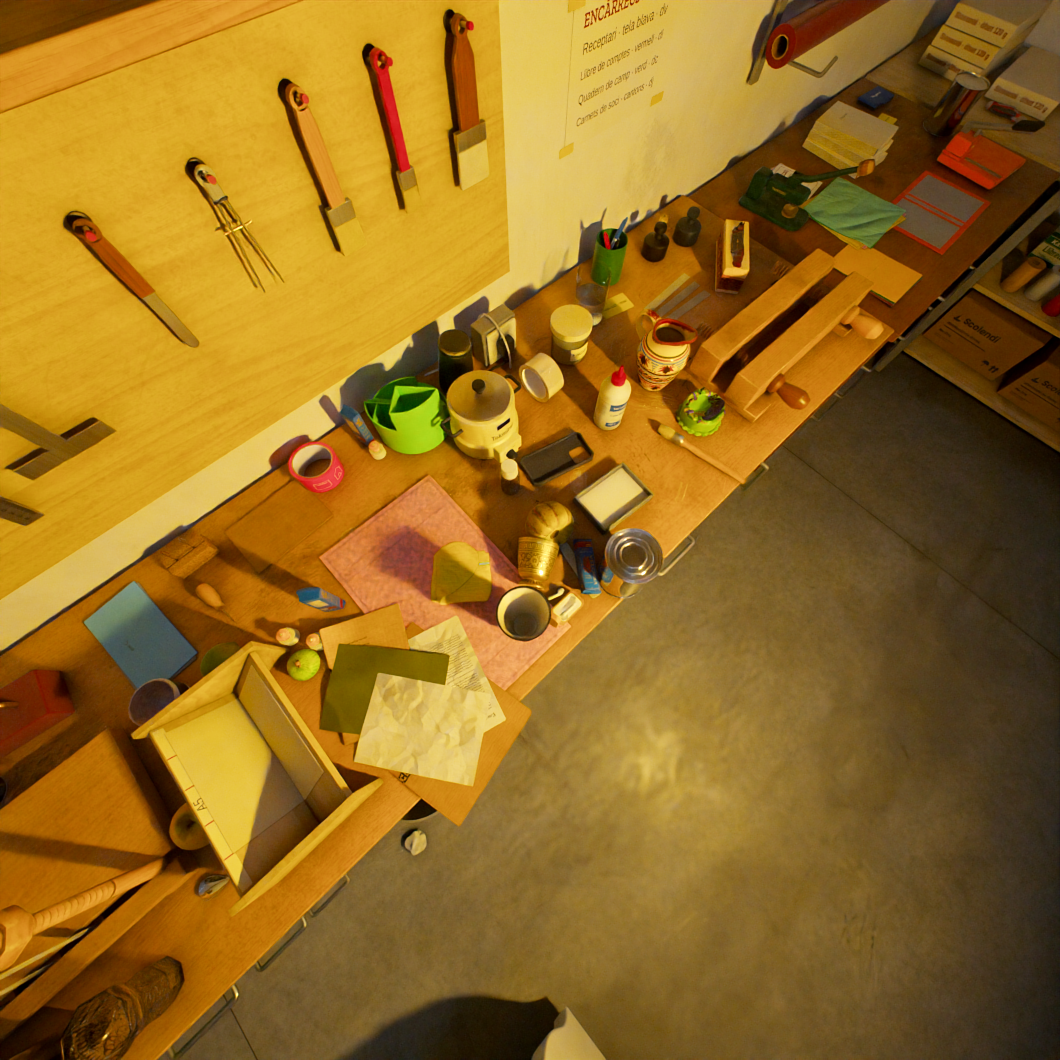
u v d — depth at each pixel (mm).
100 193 468
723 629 1714
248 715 732
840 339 1080
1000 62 1531
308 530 876
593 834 1464
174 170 495
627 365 1042
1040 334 1784
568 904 1395
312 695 770
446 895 1399
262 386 757
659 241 1130
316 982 1318
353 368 867
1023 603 1768
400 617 812
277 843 636
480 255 889
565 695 1619
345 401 949
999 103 1458
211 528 879
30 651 790
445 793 718
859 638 1709
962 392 2145
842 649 1693
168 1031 610
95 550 786
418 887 1405
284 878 675
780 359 927
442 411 894
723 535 1856
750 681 1646
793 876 1429
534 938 1363
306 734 651
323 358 803
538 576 795
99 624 804
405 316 866
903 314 1140
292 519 884
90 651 791
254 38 467
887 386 2151
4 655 787
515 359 1044
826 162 1365
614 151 982
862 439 2039
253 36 465
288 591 835
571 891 1407
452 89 636
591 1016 1299
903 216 1273
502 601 688
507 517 897
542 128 815
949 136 1423
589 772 1529
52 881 642
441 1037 1278
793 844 1461
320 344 778
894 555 1835
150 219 509
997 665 1679
